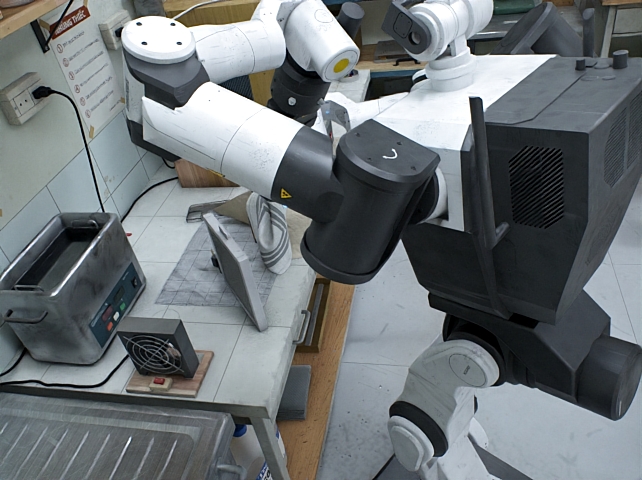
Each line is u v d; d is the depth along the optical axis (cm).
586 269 70.3
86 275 112.2
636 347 76.5
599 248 71.0
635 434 171.7
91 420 104.4
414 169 55.4
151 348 106.2
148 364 110.3
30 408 108.4
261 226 130.0
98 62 151.9
